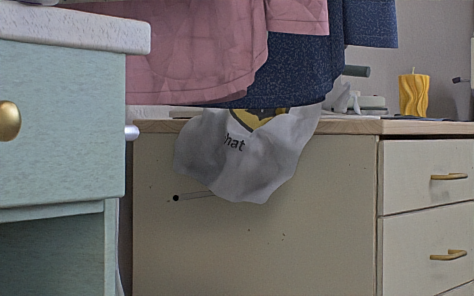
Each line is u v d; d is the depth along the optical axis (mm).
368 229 1771
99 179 1016
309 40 1568
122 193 1048
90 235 1066
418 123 1898
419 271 1922
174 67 1401
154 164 1934
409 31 3291
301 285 1821
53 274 1085
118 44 1027
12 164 908
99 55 1013
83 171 994
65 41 958
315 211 1809
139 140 1946
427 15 3433
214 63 1385
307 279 1816
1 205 898
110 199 1066
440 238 2021
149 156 1938
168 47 1408
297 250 1823
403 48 3247
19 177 916
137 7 1427
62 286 1080
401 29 3231
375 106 1934
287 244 1830
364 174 1773
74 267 1074
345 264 1788
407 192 1863
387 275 1785
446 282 2055
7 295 1108
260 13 1339
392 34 1543
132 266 2012
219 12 1373
